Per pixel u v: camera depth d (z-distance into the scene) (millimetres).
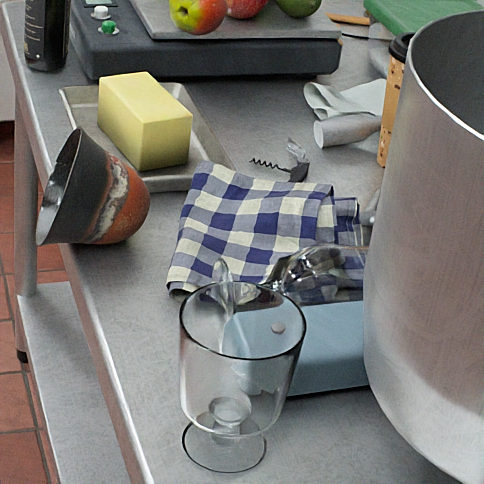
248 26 1357
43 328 1747
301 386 852
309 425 842
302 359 843
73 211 955
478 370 600
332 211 1049
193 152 1210
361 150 1271
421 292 621
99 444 1531
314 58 1395
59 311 1792
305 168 1189
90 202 962
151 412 832
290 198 1061
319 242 1051
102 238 994
